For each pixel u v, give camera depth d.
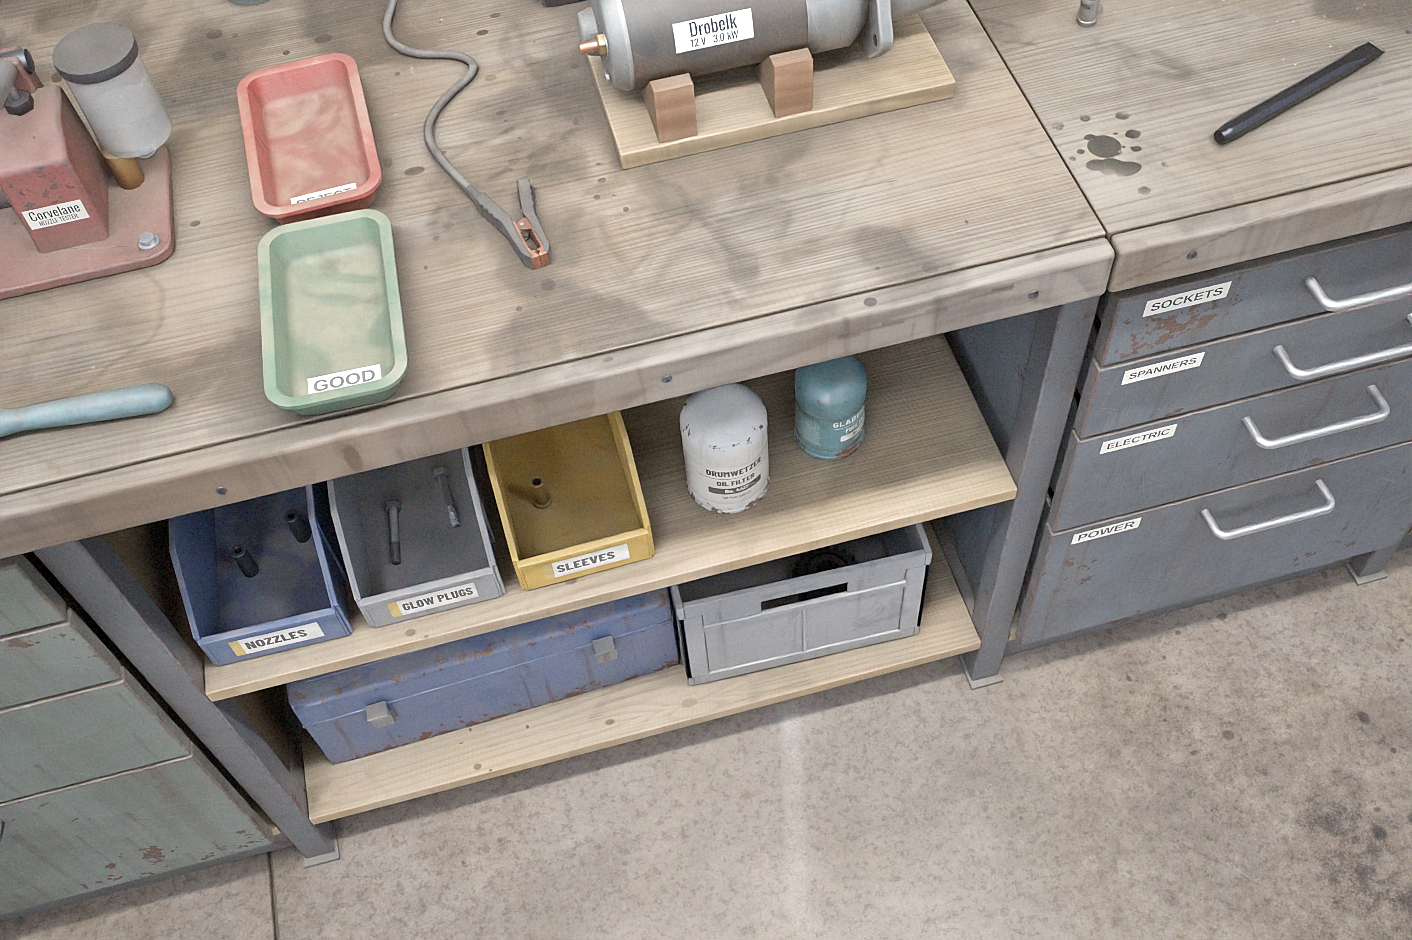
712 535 1.515
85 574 1.223
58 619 1.225
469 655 1.665
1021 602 1.828
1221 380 1.409
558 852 1.834
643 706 1.807
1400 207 1.210
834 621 1.759
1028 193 1.202
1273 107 1.228
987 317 1.184
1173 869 1.779
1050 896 1.767
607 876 1.812
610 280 1.169
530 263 1.173
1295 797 1.824
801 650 1.808
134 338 1.160
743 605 1.663
